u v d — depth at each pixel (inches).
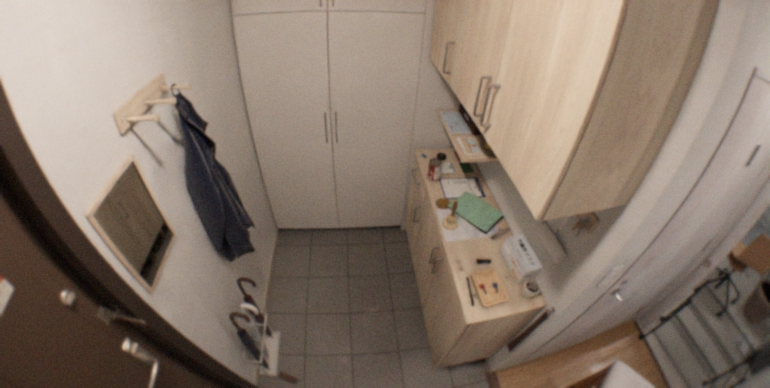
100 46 19.91
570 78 20.61
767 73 16.26
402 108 71.50
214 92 48.95
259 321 52.54
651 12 14.92
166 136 33.48
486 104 33.48
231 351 43.63
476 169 70.67
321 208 87.11
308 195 83.53
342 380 55.35
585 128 20.09
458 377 57.00
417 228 73.89
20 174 10.70
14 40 9.52
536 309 41.01
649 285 44.02
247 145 67.42
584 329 50.59
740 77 15.84
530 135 26.68
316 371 56.50
